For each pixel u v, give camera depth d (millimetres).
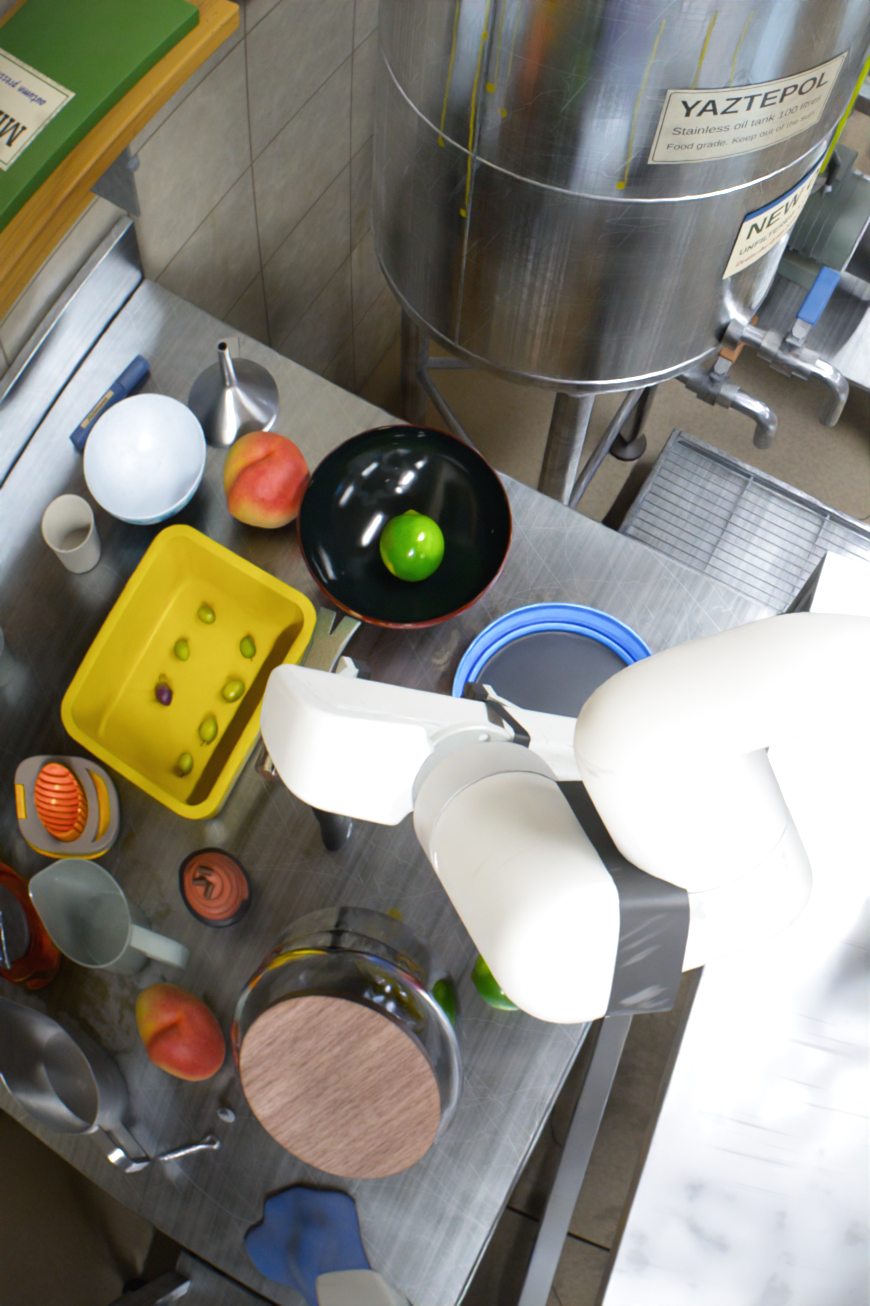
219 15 744
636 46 945
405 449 1090
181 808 880
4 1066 664
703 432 2248
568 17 921
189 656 993
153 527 1041
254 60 1184
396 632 1071
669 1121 940
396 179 1201
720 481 2093
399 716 630
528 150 1054
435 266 1246
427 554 1047
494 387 2172
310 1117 647
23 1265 1200
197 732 972
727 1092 965
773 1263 900
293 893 943
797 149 1158
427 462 1099
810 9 964
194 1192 774
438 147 1102
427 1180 862
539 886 506
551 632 1109
